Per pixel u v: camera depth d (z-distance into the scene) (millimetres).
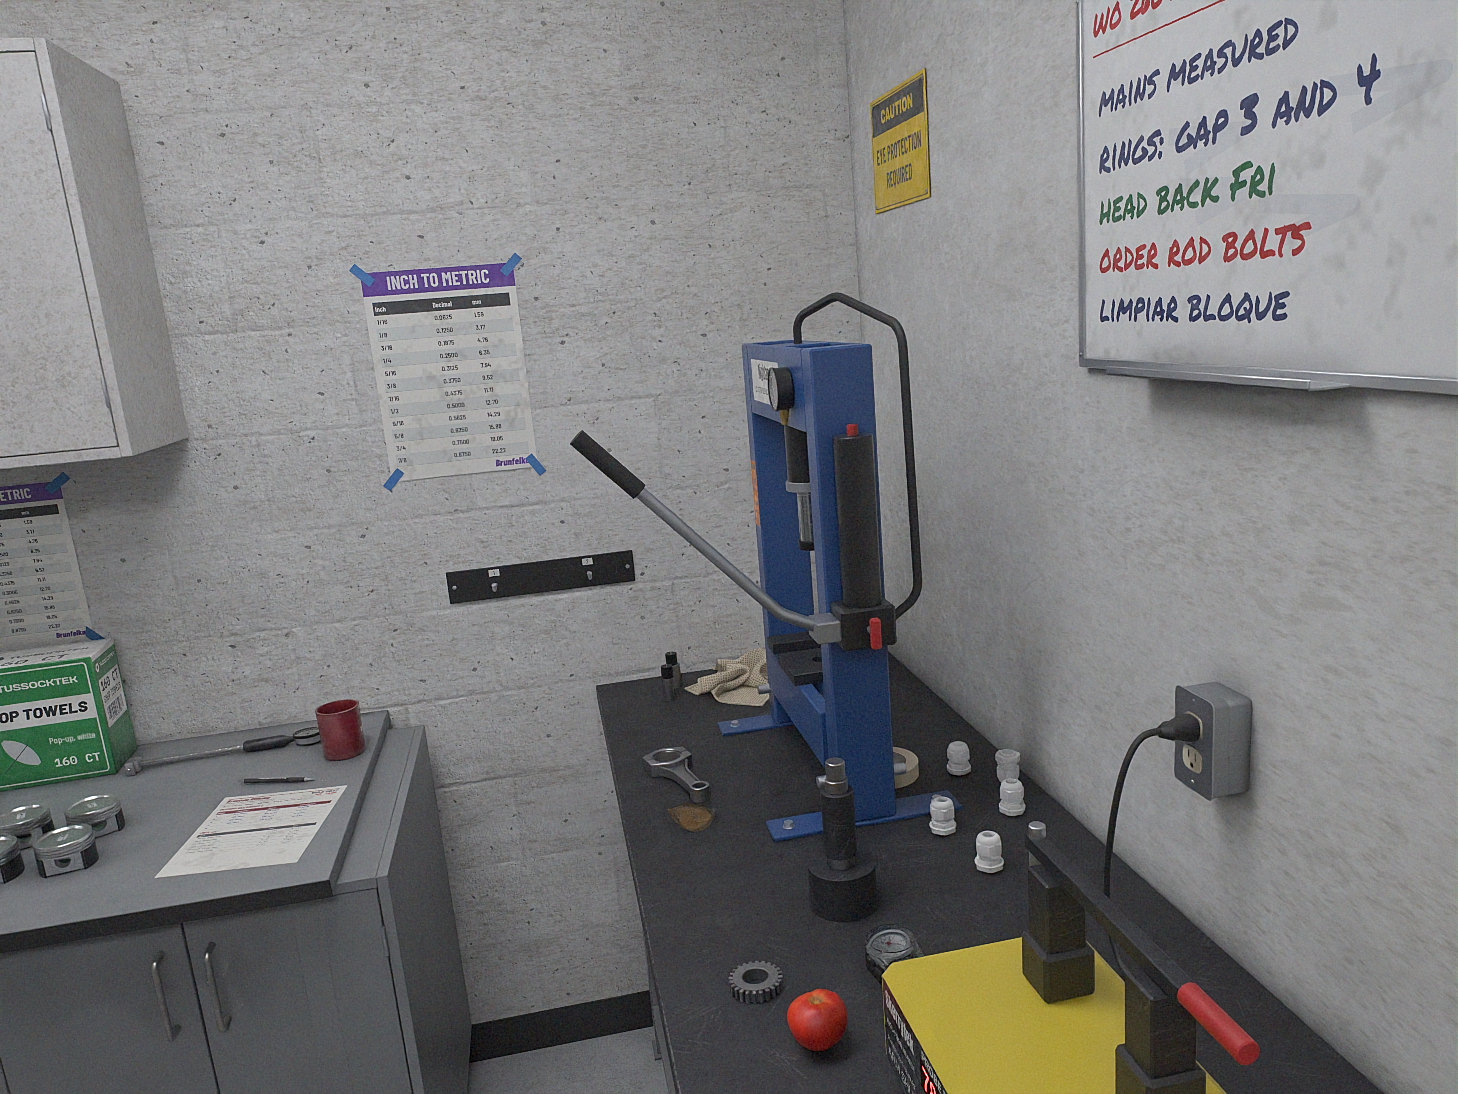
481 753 2376
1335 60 925
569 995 2540
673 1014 1227
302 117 2048
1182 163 1150
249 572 2200
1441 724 911
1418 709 934
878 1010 1205
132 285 1913
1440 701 910
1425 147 846
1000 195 1605
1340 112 926
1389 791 979
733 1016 1215
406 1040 1723
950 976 1050
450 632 2307
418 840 2007
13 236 1714
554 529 2306
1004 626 1783
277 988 1662
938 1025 982
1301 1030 1119
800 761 1875
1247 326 1079
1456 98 813
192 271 2065
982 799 1681
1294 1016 1140
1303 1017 1140
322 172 2075
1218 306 1120
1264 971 1197
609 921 2522
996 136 1594
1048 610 1616
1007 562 1740
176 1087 1663
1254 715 1159
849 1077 1105
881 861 1522
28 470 2079
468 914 2448
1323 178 955
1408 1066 998
